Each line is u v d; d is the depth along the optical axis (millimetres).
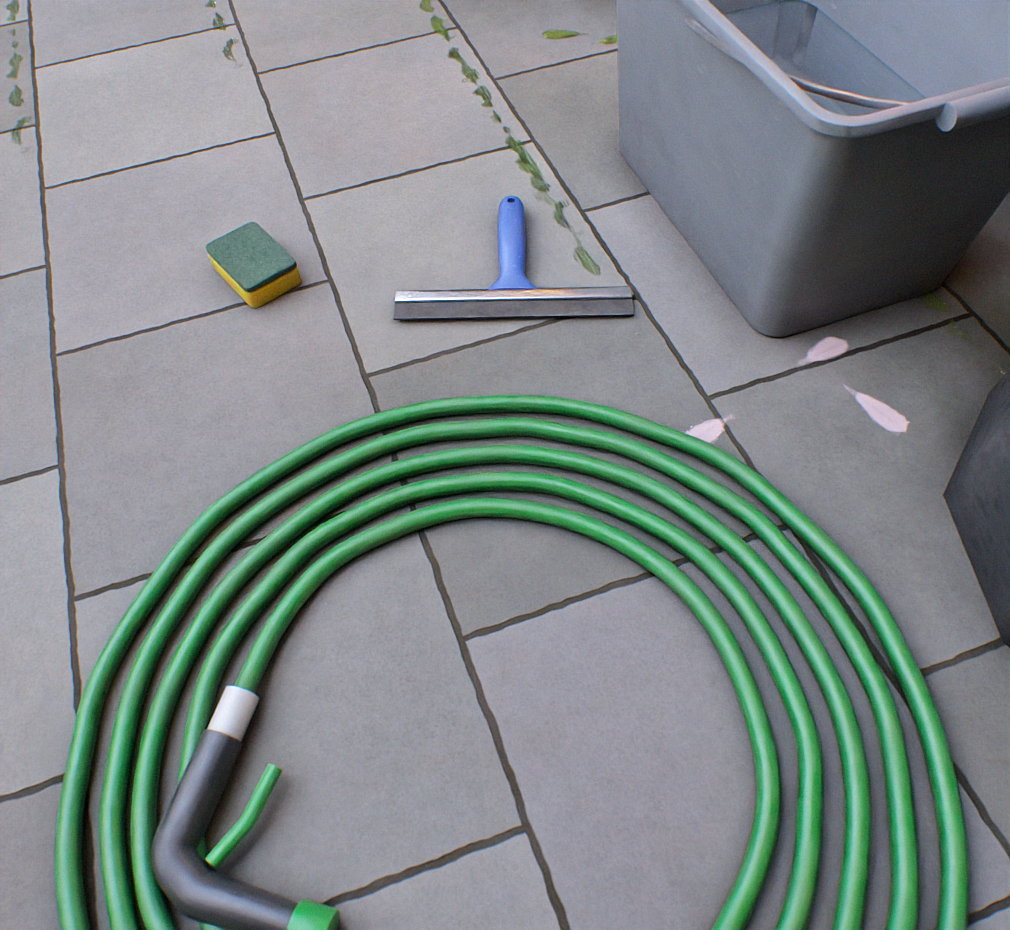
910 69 858
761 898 565
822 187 677
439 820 603
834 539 717
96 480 792
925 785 600
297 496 760
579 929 559
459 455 768
